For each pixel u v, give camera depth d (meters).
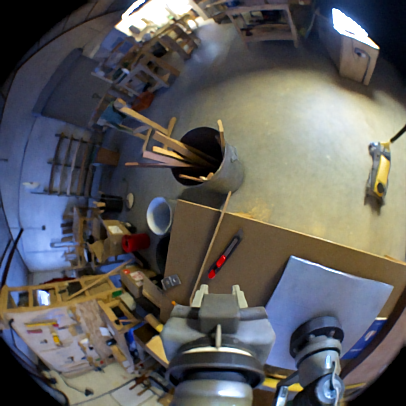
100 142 3.758
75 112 2.607
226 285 0.373
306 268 0.252
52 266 2.970
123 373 1.196
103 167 3.343
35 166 1.972
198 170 1.156
